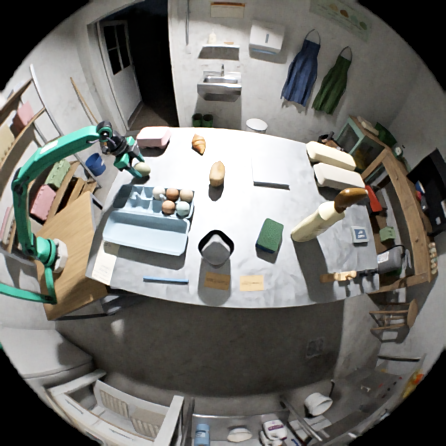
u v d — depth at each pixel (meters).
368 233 0.524
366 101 1.005
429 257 0.473
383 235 1.220
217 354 1.007
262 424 0.483
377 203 1.117
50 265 0.416
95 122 1.475
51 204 0.881
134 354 0.923
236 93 1.141
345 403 0.377
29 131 0.474
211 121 1.621
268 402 0.756
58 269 0.457
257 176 0.572
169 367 0.915
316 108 1.335
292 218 0.530
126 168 0.452
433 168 0.495
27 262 0.518
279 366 0.952
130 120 2.022
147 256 0.450
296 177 0.609
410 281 0.636
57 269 0.452
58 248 0.484
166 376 0.867
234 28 0.687
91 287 0.483
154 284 0.418
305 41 0.646
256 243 0.465
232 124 1.826
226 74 1.191
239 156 0.634
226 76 1.194
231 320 1.141
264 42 0.744
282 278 0.445
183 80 1.264
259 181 0.563
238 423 0.505
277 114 1.600
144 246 0.427
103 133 0.312
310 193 0.581
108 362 0.821
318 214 0.352
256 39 0.727
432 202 0.595
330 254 0.481
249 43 0.784
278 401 0.753
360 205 0.583
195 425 0.474
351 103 1.138
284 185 0.574
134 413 0.402
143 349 0.961
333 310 1.165
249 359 0.992
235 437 0.371
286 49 0.823
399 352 0.486
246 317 1.155
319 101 1.246
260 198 0.554
